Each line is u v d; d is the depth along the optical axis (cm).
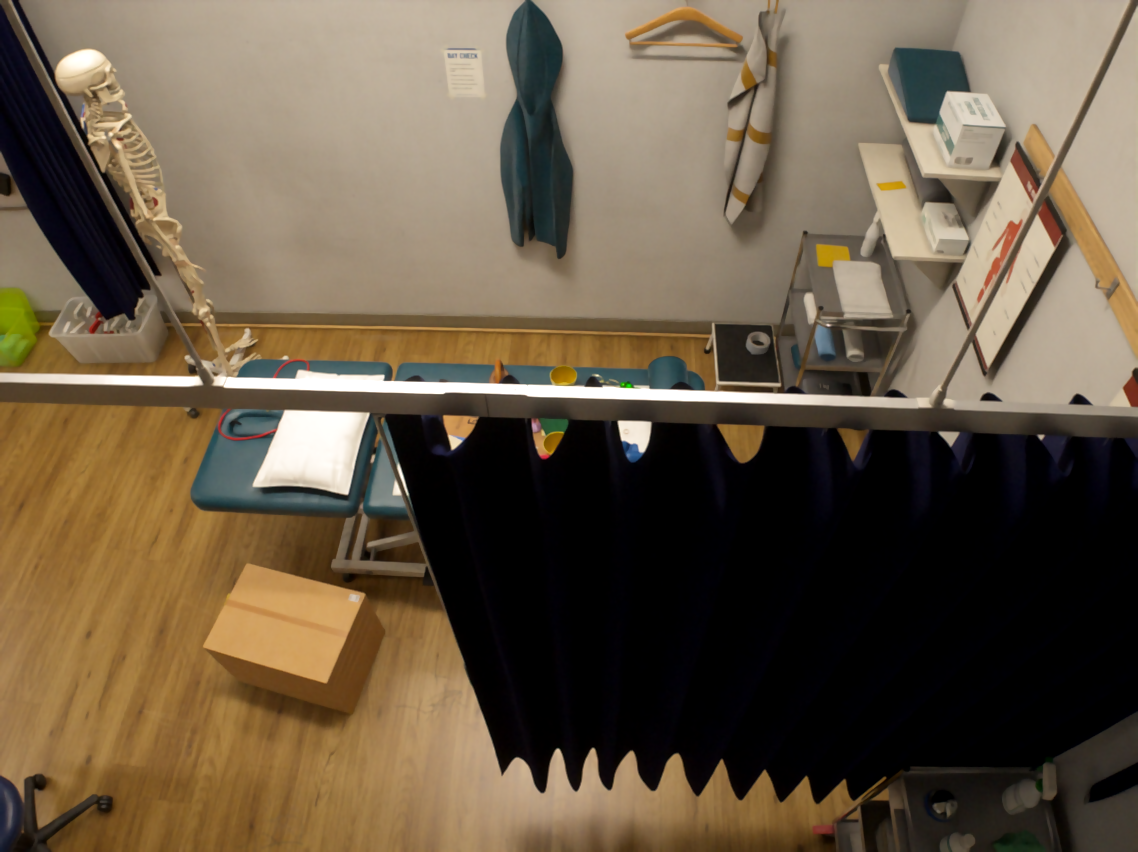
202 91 312.6
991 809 195.9
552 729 226.9
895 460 105.9
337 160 338.5
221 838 267.2
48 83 63.6
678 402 93.7
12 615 319.8
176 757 284.6
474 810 273.8
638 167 334.8
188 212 364.1
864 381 384.5
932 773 202.2
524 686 167.5
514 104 307.9
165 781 279.0
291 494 272.0
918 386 316.2
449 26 288.3
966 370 271.3
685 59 294.5
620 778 280.1
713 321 405.9
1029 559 115.8
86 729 290.4
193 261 389.3
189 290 347.3
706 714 193.3
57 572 332.7
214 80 308.5
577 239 368.1
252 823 270.6
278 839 267.4
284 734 290.4
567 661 147.8
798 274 377.6
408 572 319.0
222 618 282.1
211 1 281.7
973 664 155.3
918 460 100.5
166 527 346.7
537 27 281.0
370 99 314.2
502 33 289.8
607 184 342.7
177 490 359.0
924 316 311.3
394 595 325.8
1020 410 91.7
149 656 309.2
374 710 296.2
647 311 403.1
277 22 288.4
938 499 98.2
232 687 301.6
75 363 410.4
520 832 269.2
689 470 111.7
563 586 123.0
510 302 403.0
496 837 268.2
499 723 212.4
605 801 275.3
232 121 323.9
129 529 346.2
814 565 112.2
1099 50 189.3
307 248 379.8
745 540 133.0
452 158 335.6
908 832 193.5
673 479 118.6
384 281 395.3
